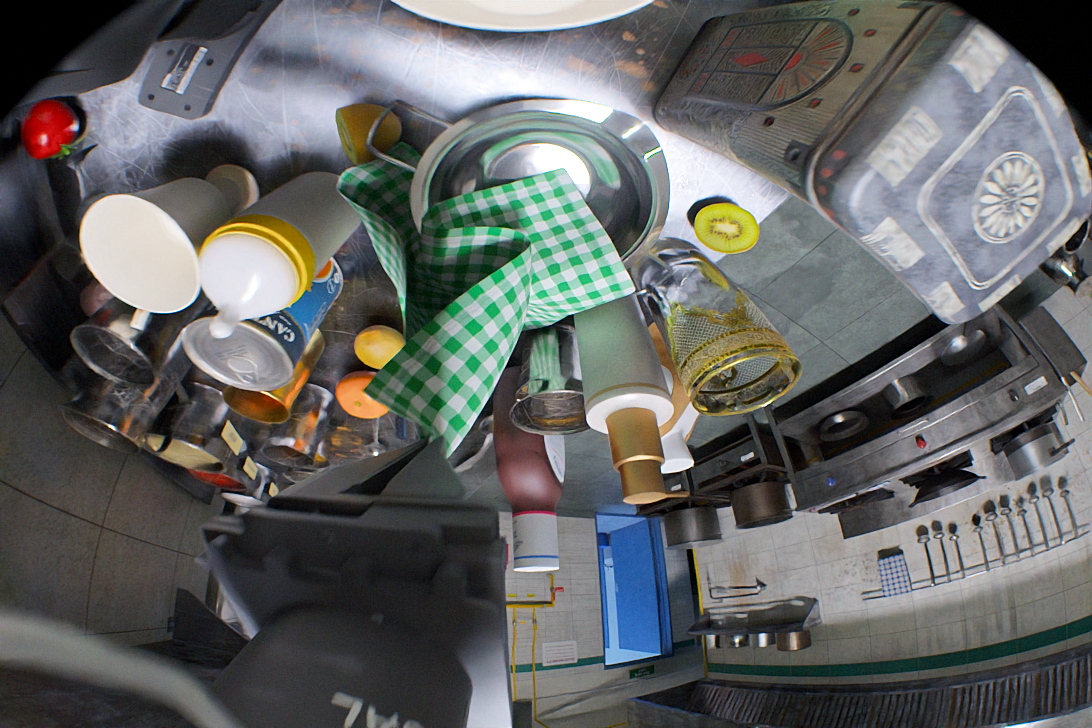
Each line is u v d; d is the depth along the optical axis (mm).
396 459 118
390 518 73
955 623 939
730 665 2174
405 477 98
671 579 4131
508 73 113
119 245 100
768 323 172
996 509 935
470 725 80
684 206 205
